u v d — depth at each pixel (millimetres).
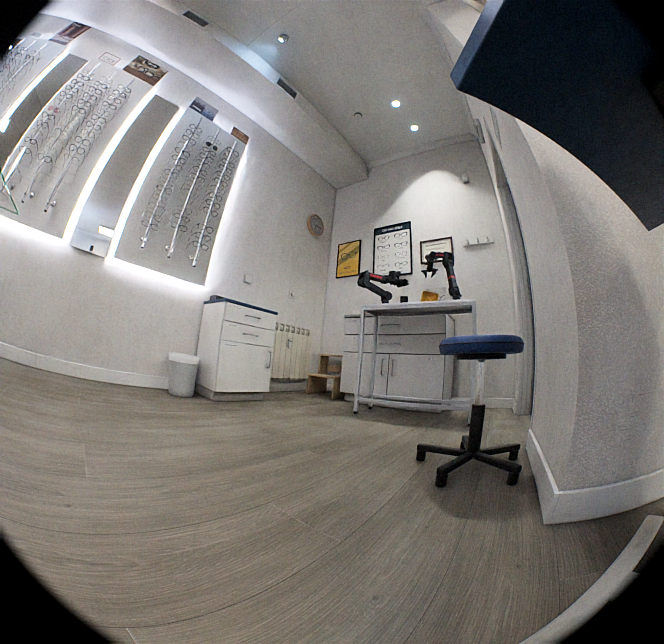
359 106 2446
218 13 1119
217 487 521
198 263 1853
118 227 1353
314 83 2149
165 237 1613
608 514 160
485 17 96
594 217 389
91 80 783
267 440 1007
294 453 897
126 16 606
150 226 1397
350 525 434
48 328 881
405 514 476
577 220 423
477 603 129
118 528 206
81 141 920
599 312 360
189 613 95
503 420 1385
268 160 2635
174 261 1678
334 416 1653
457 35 768
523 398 1469
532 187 649
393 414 1803
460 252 2418
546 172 487
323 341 3195
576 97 120
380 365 2177
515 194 1042
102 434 548
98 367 1175
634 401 243
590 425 310
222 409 1412
